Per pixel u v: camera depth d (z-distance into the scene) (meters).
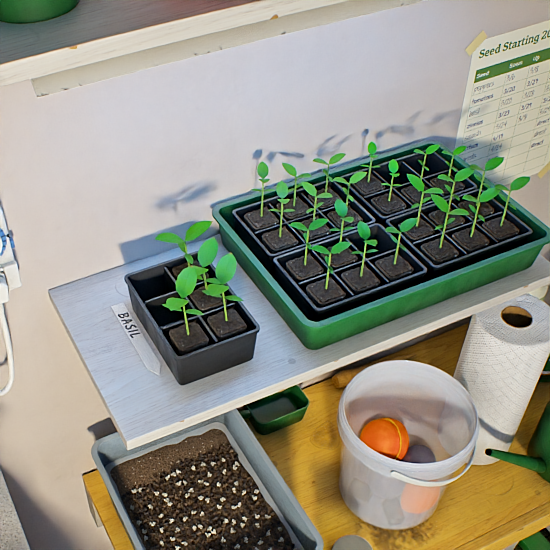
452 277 0.916
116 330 0.965
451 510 1.220
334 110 1.022
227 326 0.890
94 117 0.886
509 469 1.264
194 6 0.566
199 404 0.879
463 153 1.179
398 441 1.212
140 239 1.033
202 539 1.127
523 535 1.217
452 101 1.098
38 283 1.012
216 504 1.165
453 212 0.912
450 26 1.006
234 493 1.176
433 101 1.083
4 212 0.920
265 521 1.141
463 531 1.194
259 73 0.937
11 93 0.826
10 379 1.013
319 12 0.674
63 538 1.420
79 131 0.890
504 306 1.128
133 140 0.928
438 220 0.988
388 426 1.219
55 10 0.562
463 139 1.158
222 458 1.215
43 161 0.897
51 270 1.006
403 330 0.938
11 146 0.868
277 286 0.921
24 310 1.032
